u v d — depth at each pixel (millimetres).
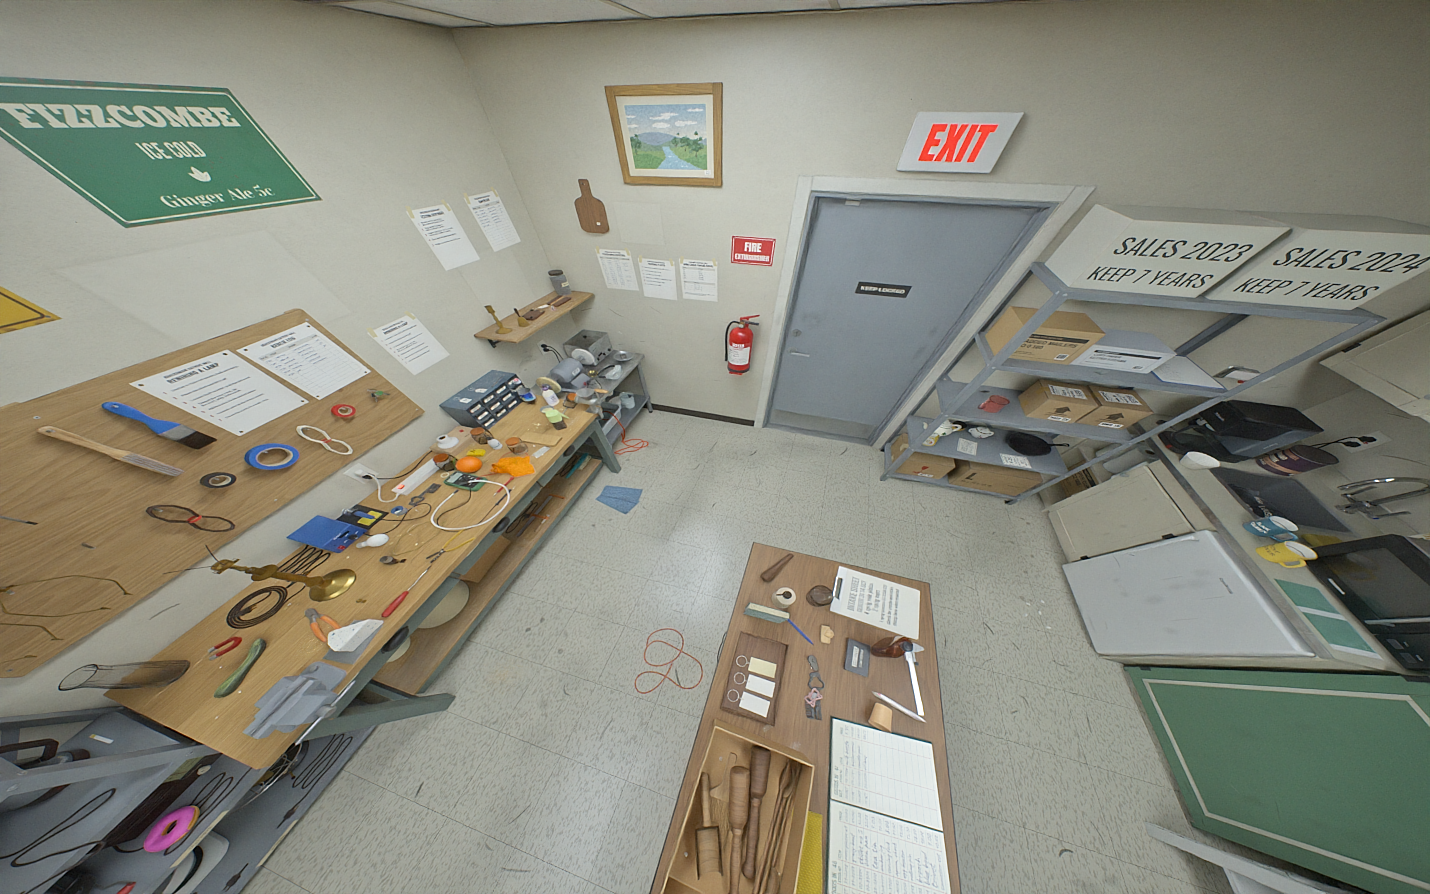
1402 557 1111
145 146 843
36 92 718
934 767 973
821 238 1697
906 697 1100
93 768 819
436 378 1690
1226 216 1116
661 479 2623
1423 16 861
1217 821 1282
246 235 1026
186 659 1081
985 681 1698
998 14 1009
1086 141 1173
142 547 995
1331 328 1436
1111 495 1950
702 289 2030
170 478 1006
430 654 1610
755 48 1184
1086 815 1375
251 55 946
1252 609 1279
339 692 1048
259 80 969
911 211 1514
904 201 1467
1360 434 1554
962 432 2321
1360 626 1152
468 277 1694
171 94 855
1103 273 1212
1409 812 960
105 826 865
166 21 824
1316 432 1445
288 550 1339
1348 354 1442
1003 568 2119
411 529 1418
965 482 2400
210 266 982
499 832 1339
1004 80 1108
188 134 891
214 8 876
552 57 1335
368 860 1288
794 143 1369
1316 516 1507
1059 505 2260
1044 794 1417
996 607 1952
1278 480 1622
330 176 1153
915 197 1417
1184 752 1426
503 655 1773
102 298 849
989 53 1071
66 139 758
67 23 728
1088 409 1731
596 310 2380
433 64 1324
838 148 1349
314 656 1088
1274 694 1246
